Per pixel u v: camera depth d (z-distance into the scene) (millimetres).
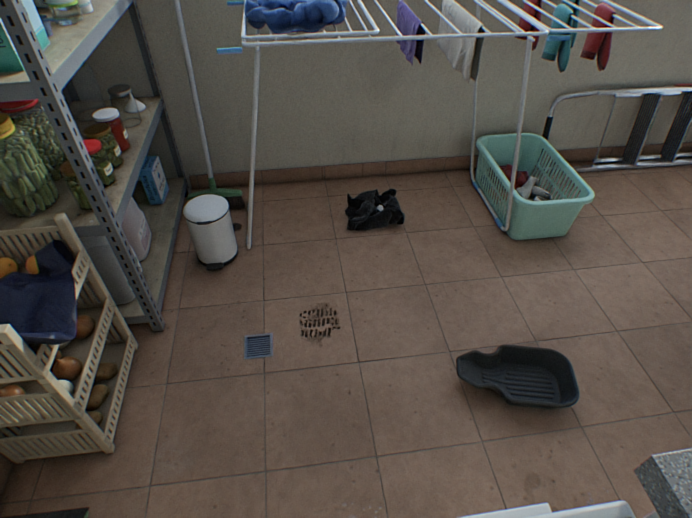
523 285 1813
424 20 1876
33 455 1261
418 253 1950
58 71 1031
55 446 1245
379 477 1268
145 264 1754
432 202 2220
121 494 1230
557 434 1359
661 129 2441
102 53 1794
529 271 1871
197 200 1764
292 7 1366
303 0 1364
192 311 1709
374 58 1962
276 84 1985
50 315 1060
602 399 1444
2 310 1029
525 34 1358
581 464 1292
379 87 2060
